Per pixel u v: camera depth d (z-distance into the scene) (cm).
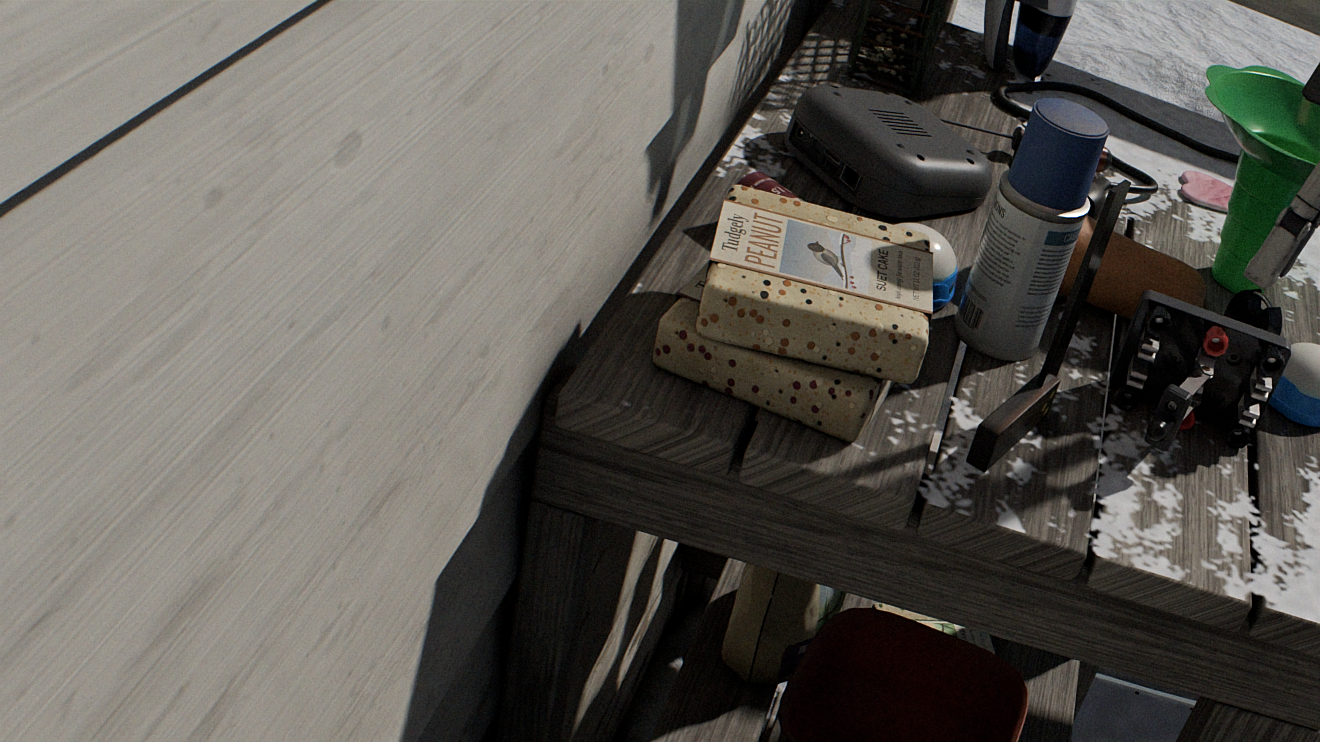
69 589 36.0
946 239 96.3
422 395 55.9
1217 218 114.3
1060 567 76.4
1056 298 95.5
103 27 29.0
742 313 72.0
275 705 51.0
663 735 127.0
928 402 81.3
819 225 79.0
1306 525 85.4
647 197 85.1
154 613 40.0
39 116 27.7
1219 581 78.3
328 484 49.4
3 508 30.6
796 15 116.9
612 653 127.8
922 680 118.3
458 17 48.2
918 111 102.5
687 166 92.9
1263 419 93.1
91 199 31.5
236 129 36.5
